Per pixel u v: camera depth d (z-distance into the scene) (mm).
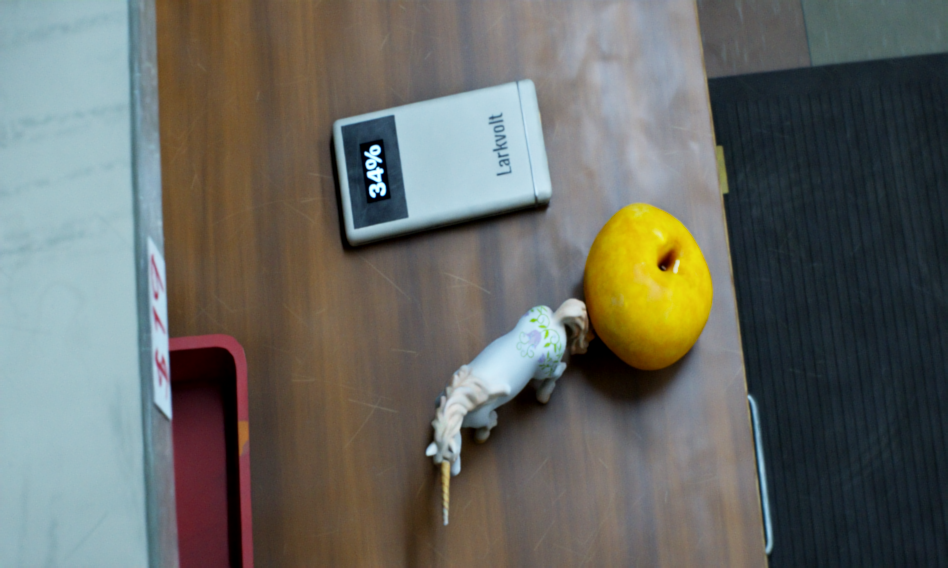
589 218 961
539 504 921
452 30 990
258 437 933
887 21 1827
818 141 1789
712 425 930
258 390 939
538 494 922
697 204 962
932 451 1705
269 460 929
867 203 1772
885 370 1726
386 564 914
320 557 916
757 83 1808
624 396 935
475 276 953
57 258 413
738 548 913
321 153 973
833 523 1689
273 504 923
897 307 1743
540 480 924
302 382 940
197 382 935
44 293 410
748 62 1817
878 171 1781
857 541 1684
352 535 918
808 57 1817
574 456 927
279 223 963
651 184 965
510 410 934
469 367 868
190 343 895
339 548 917
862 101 1800
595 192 964
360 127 959
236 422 929
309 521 921
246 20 994
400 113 961
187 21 995
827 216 1768
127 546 395
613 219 902
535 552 915
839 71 1810
